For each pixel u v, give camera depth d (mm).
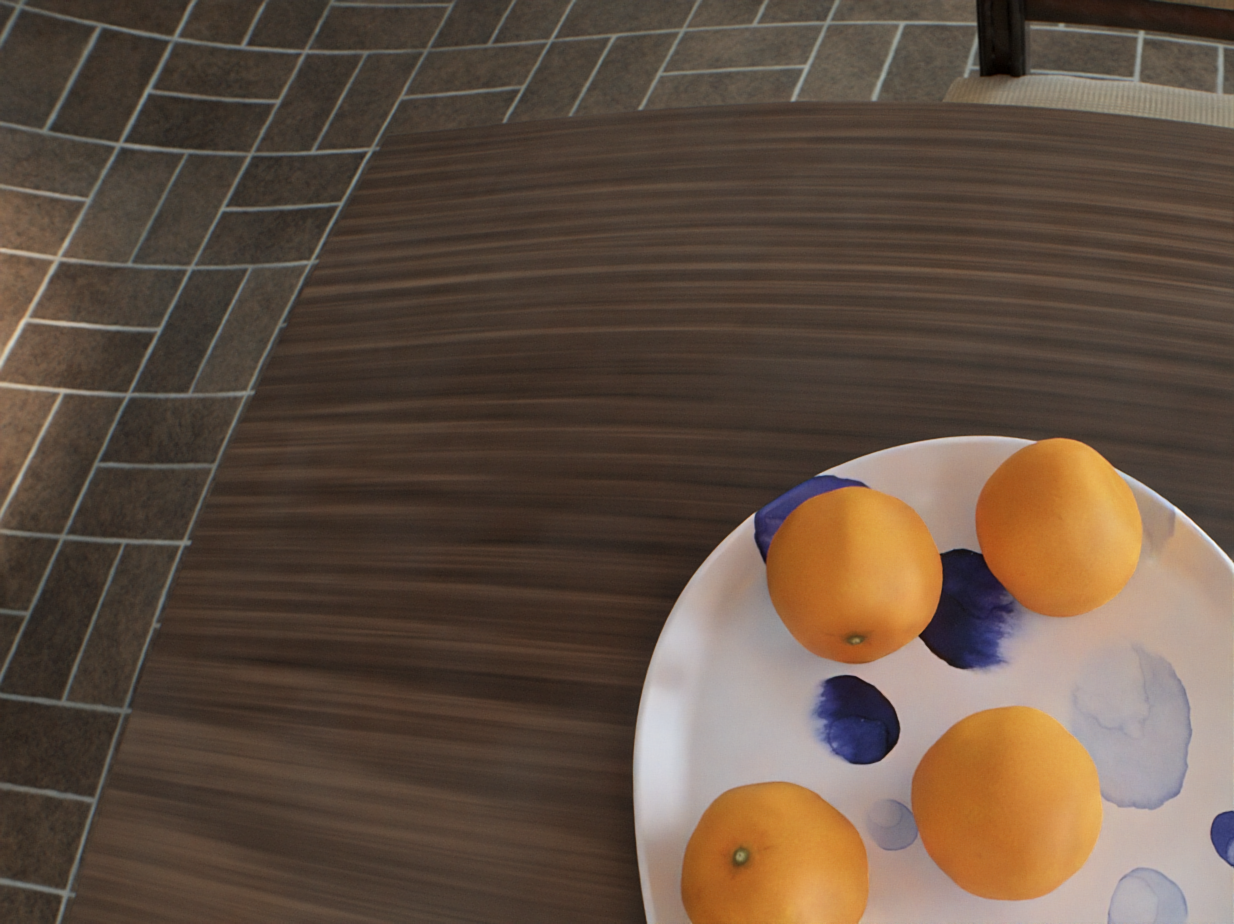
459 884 385
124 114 1554
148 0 1629
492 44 1577
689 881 333
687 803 384
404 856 388
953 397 436
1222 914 372
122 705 1234
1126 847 379
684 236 466
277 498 434
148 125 1547
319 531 428
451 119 1522
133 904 383
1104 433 431
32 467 1349
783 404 437
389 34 1600
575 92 1523
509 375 446
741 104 493
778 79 1507
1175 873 376
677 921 367
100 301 1438
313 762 398
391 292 466
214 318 1419
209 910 382
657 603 413
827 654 372
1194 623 400
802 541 349
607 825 390
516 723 401
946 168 474
